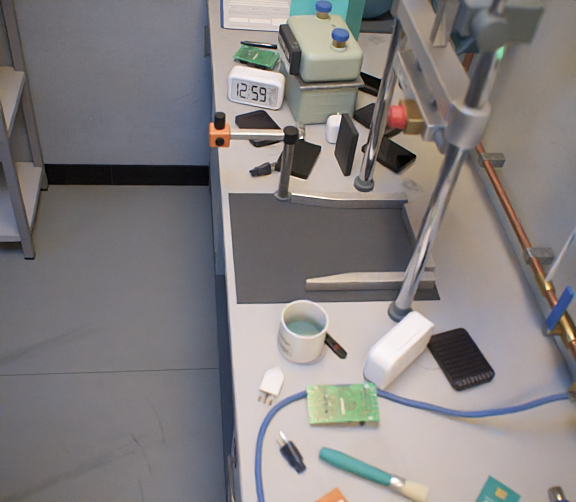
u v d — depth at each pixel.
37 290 2.373
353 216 1.450
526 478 1.078
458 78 1.018
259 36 1.932
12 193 2.238
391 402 1.149
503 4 0.782
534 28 0.843
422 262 1.162
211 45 1.875
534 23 0.838
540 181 1.323
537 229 1.336
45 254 2.489
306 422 1.107
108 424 2.054
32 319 2.287
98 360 2.204
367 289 1.309
